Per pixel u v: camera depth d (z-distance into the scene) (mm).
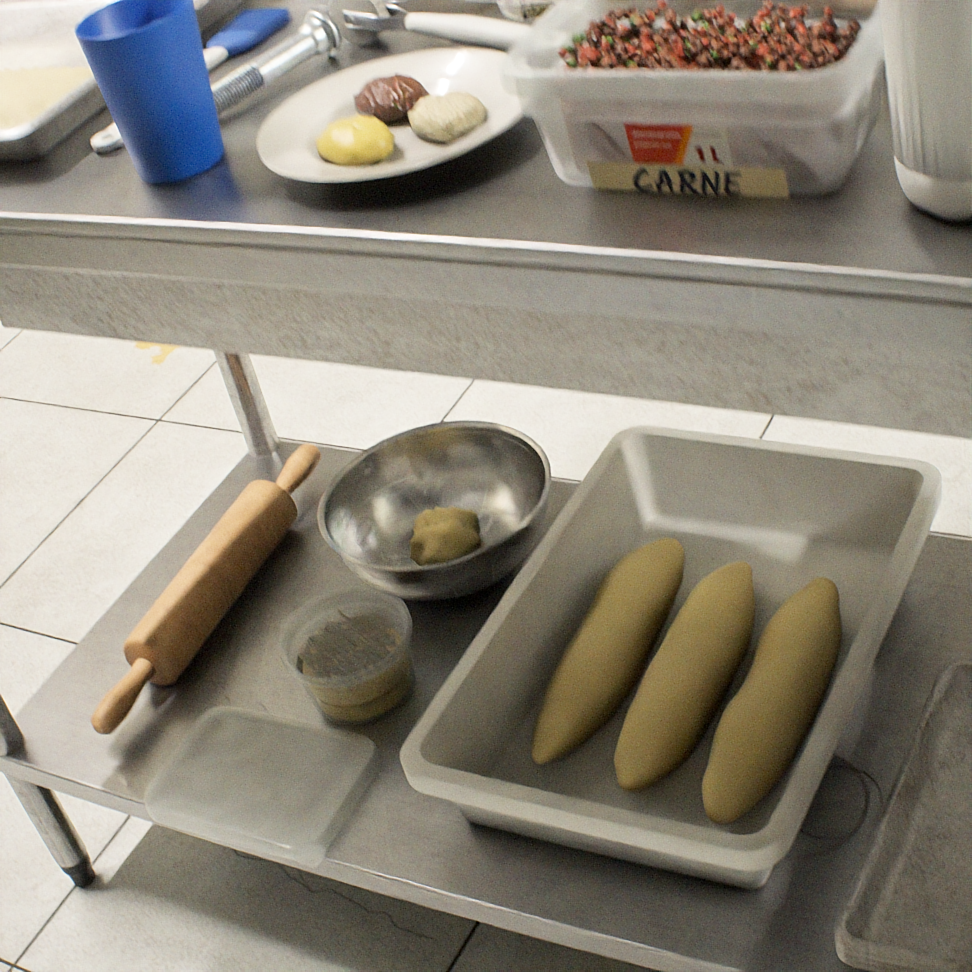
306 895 1672
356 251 899
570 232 843
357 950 1602
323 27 1088
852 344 905
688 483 1660
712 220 825
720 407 977
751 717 1369
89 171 1039
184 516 2253
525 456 1725
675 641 1459
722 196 843
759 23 855
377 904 1645
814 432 2123
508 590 1508
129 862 1754
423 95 982
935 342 765
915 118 750
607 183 870
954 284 740
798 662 1412
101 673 1675
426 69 1020
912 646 1479
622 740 1402
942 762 1328
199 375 2545
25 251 1027
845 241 785
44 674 2039
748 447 1607
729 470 1629
